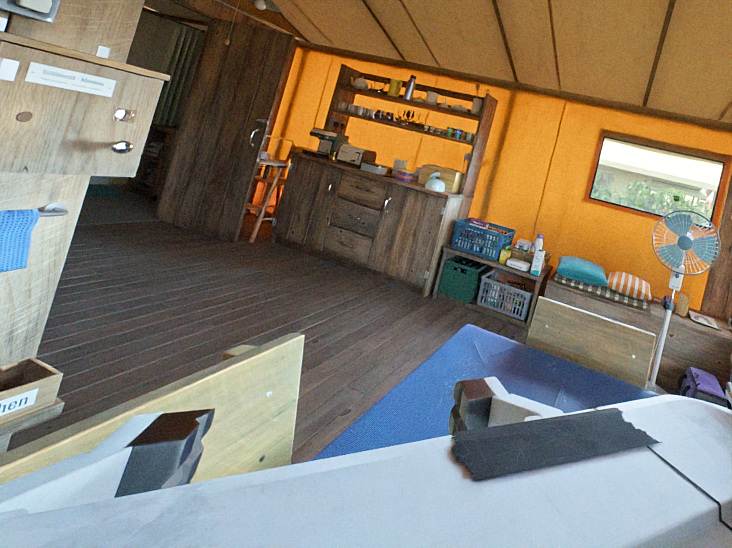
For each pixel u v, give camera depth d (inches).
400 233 106.98
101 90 28.34
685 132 112.43
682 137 112.64
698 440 3.09
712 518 2.28
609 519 2.09
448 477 2.26
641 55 95.81
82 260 79.61
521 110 124.55
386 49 133.23
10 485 2.16
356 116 124.96
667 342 89.40
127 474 2.62
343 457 2.37
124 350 57.02
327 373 63.24
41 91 25.55
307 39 145.23
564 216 117.86
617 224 114.33
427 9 105.04
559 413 3.83
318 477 2.13
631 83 107.53
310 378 61.01
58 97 26.36
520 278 114.98
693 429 3.27
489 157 125.63
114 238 93.56
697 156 111.20
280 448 21.24
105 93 28.59
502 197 123.27
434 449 2.52
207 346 62.52
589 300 94.32
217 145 111.44
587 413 3.32
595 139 118.43
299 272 100.70
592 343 37.85
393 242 107.33
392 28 119.83
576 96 121.29
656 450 2.86
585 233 116.04
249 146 110.15
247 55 112.57
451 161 128.41
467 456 2.47
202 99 113.25
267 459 20.46
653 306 97.14
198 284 81.60
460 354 30.98
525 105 124.43
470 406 4.01
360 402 58.45
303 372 62.02
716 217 108.49
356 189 111.61
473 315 100.90
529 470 2.43
